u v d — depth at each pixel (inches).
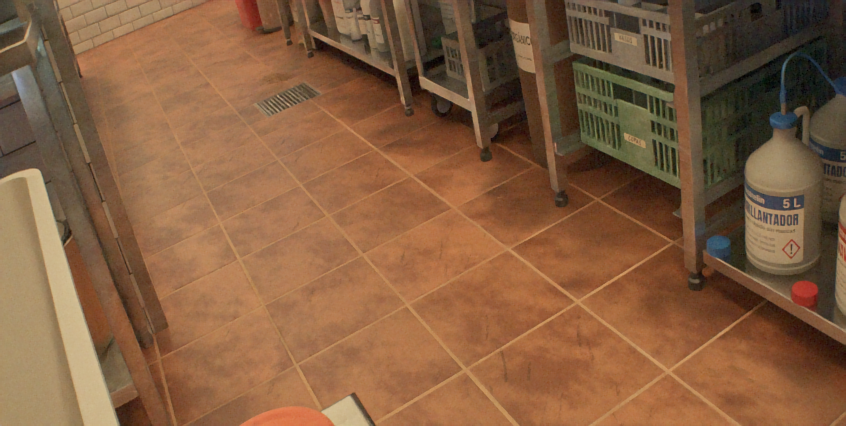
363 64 155.24
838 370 56.40
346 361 73.14
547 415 60.78
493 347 69.69
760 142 71.07
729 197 81.02
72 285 7.44
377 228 94.27
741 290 67.56
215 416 70.60
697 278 68.87
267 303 85.69
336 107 136.60
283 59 175.07
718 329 64.07
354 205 101.24
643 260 75.36
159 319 85.50
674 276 71.83
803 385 56.17
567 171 94.47
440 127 116.81
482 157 102.73
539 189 92.77
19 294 11.57
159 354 82.02
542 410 61.39
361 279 85.12
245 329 82.13
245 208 109.10
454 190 97.92
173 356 80.93
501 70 111.97
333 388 70.15
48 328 11.93
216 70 182.99
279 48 185.18
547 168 96.53
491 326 72.38
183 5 273.33
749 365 59.54
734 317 64.80
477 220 90.02
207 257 98.91
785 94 57.43
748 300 66.17
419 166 106.64
